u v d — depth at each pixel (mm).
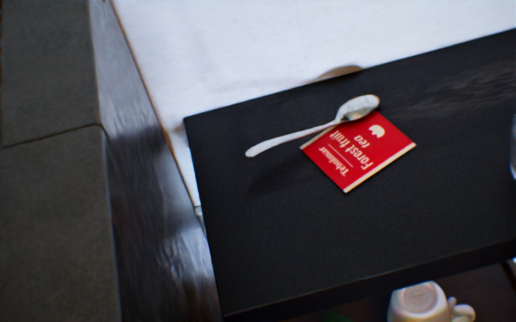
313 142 704
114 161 430
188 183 826
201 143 728
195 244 710
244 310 617
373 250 629
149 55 688
